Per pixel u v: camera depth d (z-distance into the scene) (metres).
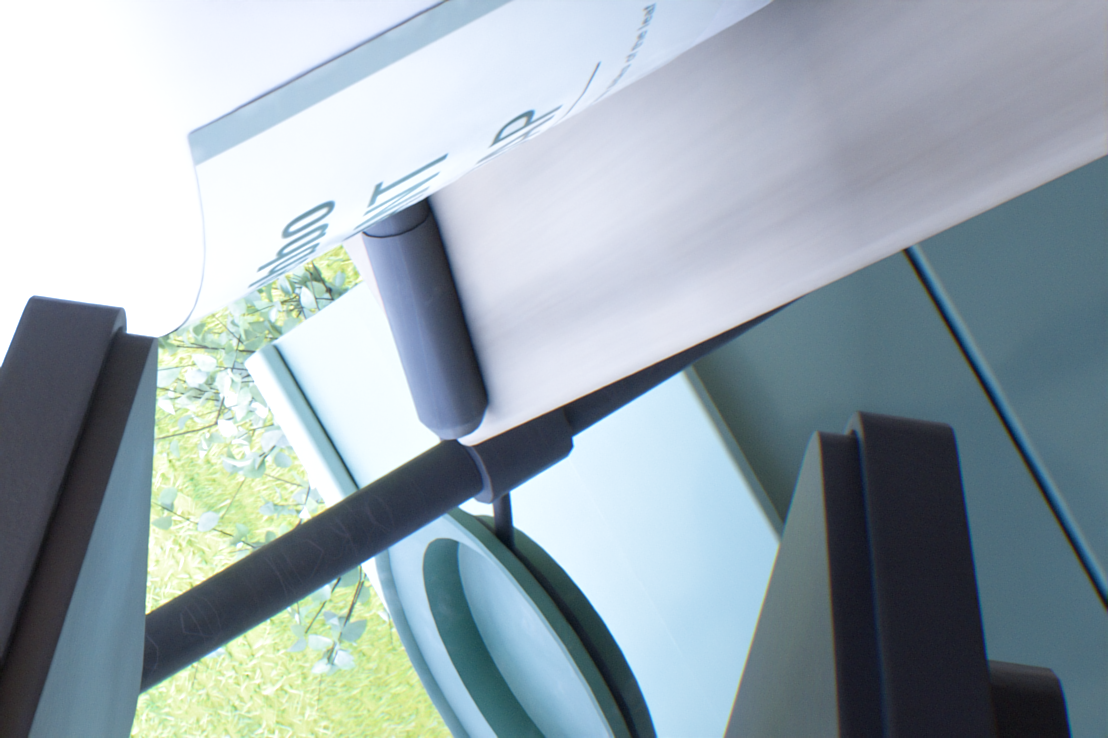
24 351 0.119
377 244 0.422
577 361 0.399
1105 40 0.235
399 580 1.052
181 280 0.244
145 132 0.226
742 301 0.336
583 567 1.377
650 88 0.330
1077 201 1.341
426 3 0.232
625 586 1.353
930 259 1.317
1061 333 1.322
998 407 1.316
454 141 0.252
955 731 0.097
